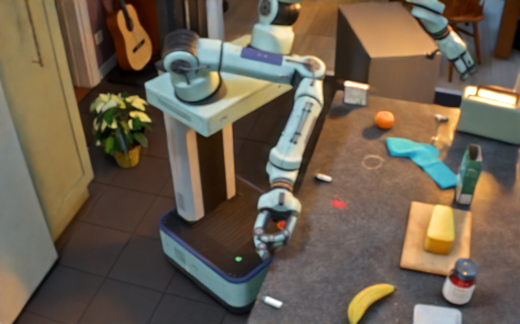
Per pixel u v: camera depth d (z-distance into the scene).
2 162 2.208
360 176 1.825
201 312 2.539
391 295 1.464
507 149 1.923
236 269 2.389
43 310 2.539
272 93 2.069
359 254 1.575
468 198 1.696
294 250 1.591
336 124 2.042
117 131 3.070
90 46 3.851
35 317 2.507
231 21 4.766
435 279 1.500
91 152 3.434
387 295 1.464
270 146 3.452
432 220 1.568
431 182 1.798
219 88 1.925
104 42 4.045
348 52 3.004
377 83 2.733
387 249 1.587
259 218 1.562
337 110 2.109
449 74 3.977
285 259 1.566
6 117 2.184
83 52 3.818
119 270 2.728
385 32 2.834
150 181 3.224
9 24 2.156
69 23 3.700
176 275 2.704
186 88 1.867
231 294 2.406
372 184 1.795
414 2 1.687
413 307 1.432
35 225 2.503
